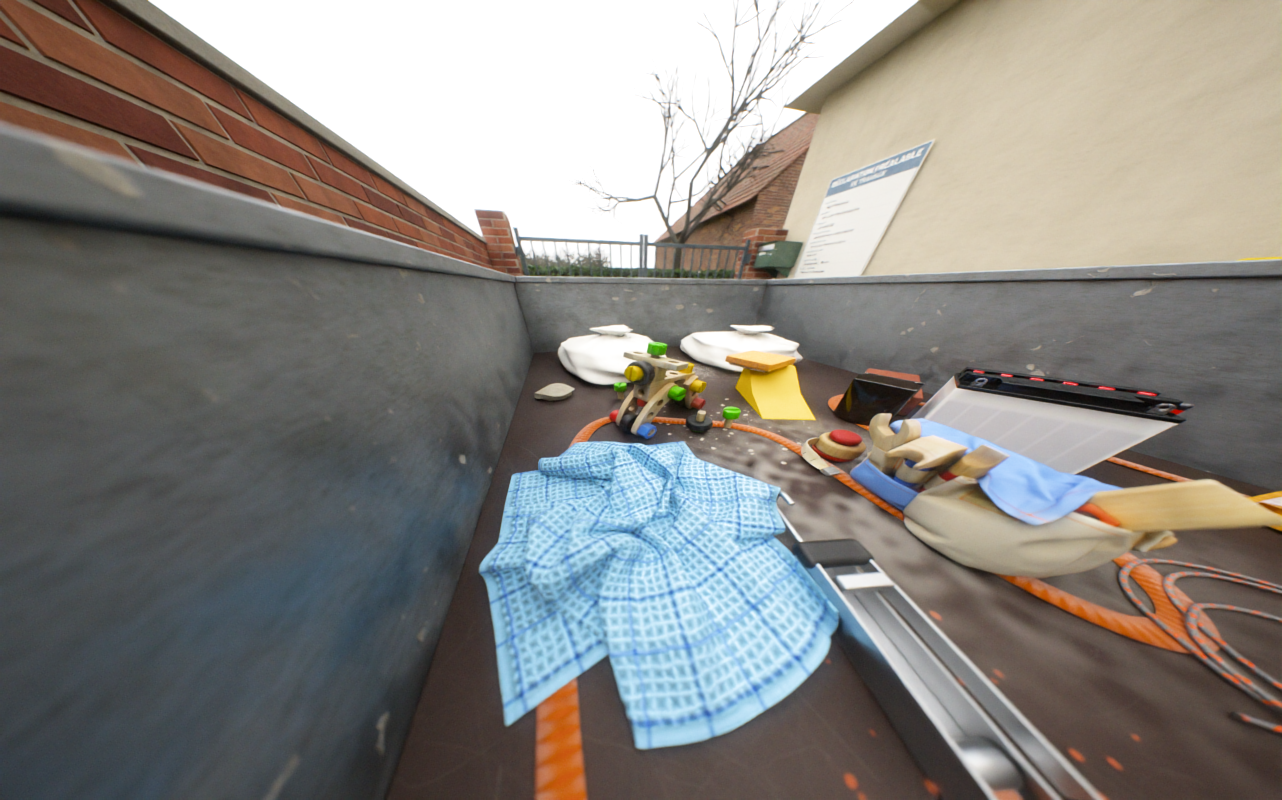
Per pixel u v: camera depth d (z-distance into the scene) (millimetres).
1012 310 515
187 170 415
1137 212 1168
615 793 135
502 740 151
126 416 79
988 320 547
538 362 917
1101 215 1244
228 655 90
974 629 201
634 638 183
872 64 1935
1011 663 183
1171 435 397
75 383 72
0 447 61
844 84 2122
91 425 73
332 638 124
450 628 200
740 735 153
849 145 2167
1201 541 273
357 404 163
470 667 179
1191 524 166
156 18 402
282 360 125
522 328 879
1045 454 358
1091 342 444
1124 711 162
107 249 82
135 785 70
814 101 2330
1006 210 1495
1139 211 1164
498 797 134
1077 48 1226
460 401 307
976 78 1510
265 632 101
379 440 175
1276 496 308
